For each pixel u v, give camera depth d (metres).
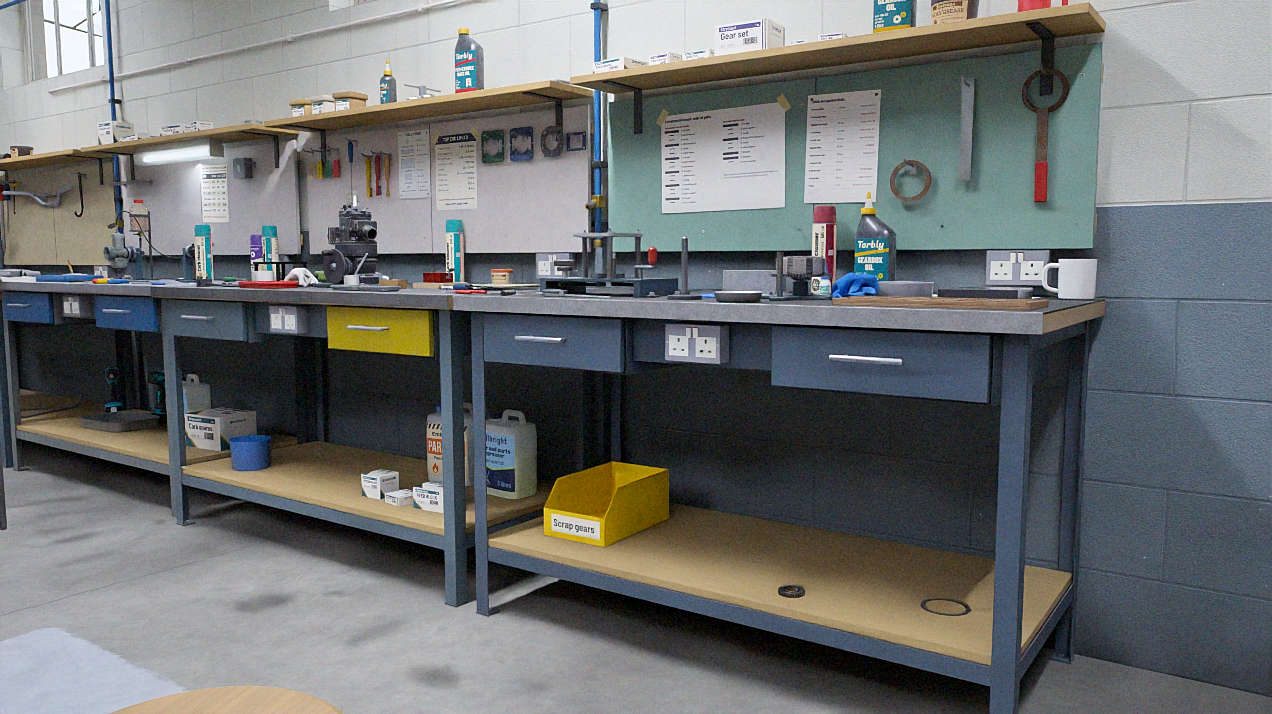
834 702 2.122
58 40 5.416
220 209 4.321
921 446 2.561
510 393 3.423
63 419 4.604
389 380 3.801
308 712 0.953
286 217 4.045
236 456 3.463
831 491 2.725
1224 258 2.123
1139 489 2.262
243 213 4.225
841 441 2.694
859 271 2.452
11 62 5.600
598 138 3.047
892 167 2.507
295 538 3.377
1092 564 2.336
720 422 2.921
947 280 2.483
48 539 3.372
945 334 1.814
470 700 2.135
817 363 1.973
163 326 3.593
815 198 2.637
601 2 3.004
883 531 2.644
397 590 2.845
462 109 3.344
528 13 3.225
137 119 4.741
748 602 2.153
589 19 3.079
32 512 3.733
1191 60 2.127
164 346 3.601
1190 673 2.232
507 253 3.374
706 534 2.663
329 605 2.723
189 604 2.733
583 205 3.114
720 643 2.448
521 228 3.279
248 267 4.297
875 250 2.417
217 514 3.697
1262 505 2.121
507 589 2.851
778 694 2.161
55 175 5.220
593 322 2.306
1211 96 2.111
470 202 3.407
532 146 3.203
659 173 2.932
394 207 3.646
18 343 5.750
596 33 3.013
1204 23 2.107
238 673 2.277
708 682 2.223
